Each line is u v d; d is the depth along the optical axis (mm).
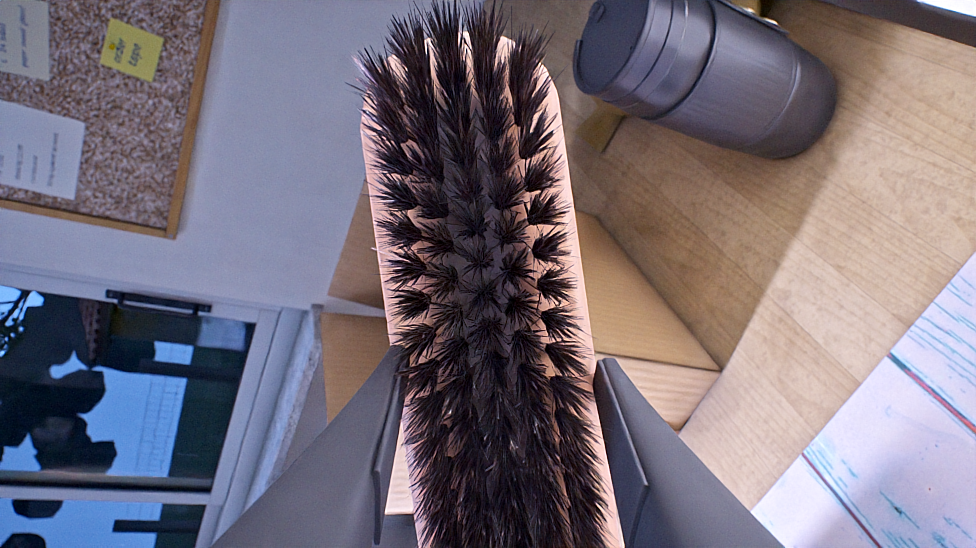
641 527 108
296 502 94
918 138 356
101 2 929
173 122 1051
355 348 581
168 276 1214
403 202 134
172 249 1186
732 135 396
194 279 1233
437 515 132
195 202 1147
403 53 131
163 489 1600
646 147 584
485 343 139
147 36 970
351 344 584
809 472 374
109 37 957
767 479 403
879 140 377
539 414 131
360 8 1039
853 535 344
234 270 1245
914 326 335
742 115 380
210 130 1084
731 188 478
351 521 93
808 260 406
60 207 1079
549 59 802
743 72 363
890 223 361
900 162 363
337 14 1035
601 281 500
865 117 388
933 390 321
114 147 1048
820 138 415
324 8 1024
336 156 1170
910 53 369
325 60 1070
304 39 1042
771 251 434
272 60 1047
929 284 336
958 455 305
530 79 128
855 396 358
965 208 326
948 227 332
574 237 153
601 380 142
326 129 1137
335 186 1203
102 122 1022
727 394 445
